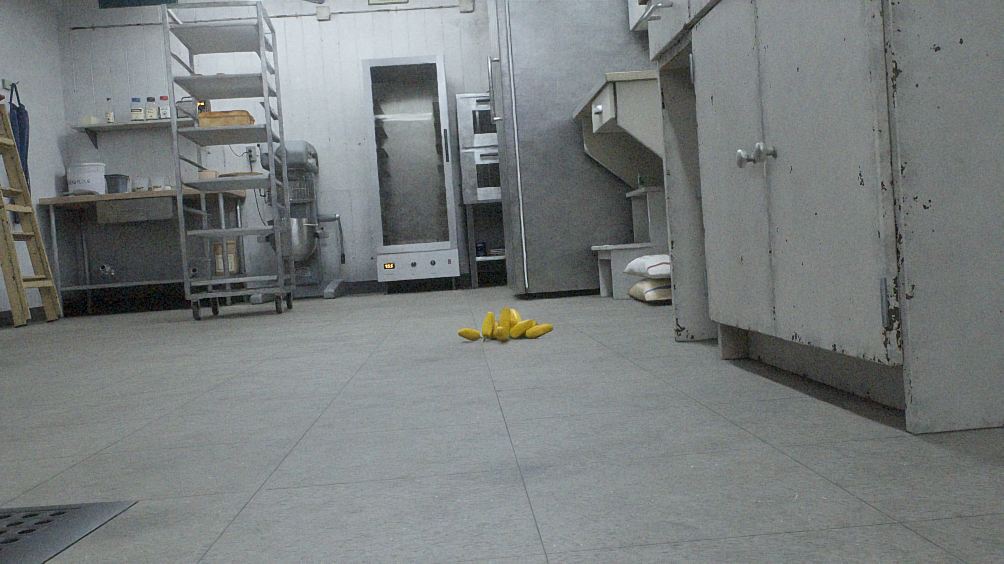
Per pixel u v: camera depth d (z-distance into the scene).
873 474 0.934
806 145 1.307
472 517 0.883
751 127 1.536
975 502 0.818
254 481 1.099
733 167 1.648
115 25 7.191
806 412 1.275
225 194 6.846
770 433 1.158
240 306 6.465
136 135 7.242
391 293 6.877
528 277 4.612
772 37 1.409
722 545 0.752
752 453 1.060
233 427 1.488
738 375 1.655
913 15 1.079
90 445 1.418
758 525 0.797
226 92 5.283
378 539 0.835
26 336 4.598
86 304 7.256
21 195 5.994
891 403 1.265
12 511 0.998
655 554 0.742
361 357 2.434
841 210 1.206
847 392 1.407
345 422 1.460
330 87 7.308
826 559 0.704
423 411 1.511
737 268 1.668
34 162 6.618
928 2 1.080
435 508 0.924
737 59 1.582
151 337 3.841
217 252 7.035
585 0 4.588
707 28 1.745
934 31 1.081
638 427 1.255
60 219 6.988
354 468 1.130
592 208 4.619
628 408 1.404
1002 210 1.091
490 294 5.548
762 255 1.528
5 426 1.674
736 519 0.818
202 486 1.092
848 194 1.181
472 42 7.356
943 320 1.091
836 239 1.228
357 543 0.828
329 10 7.245
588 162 4.611
